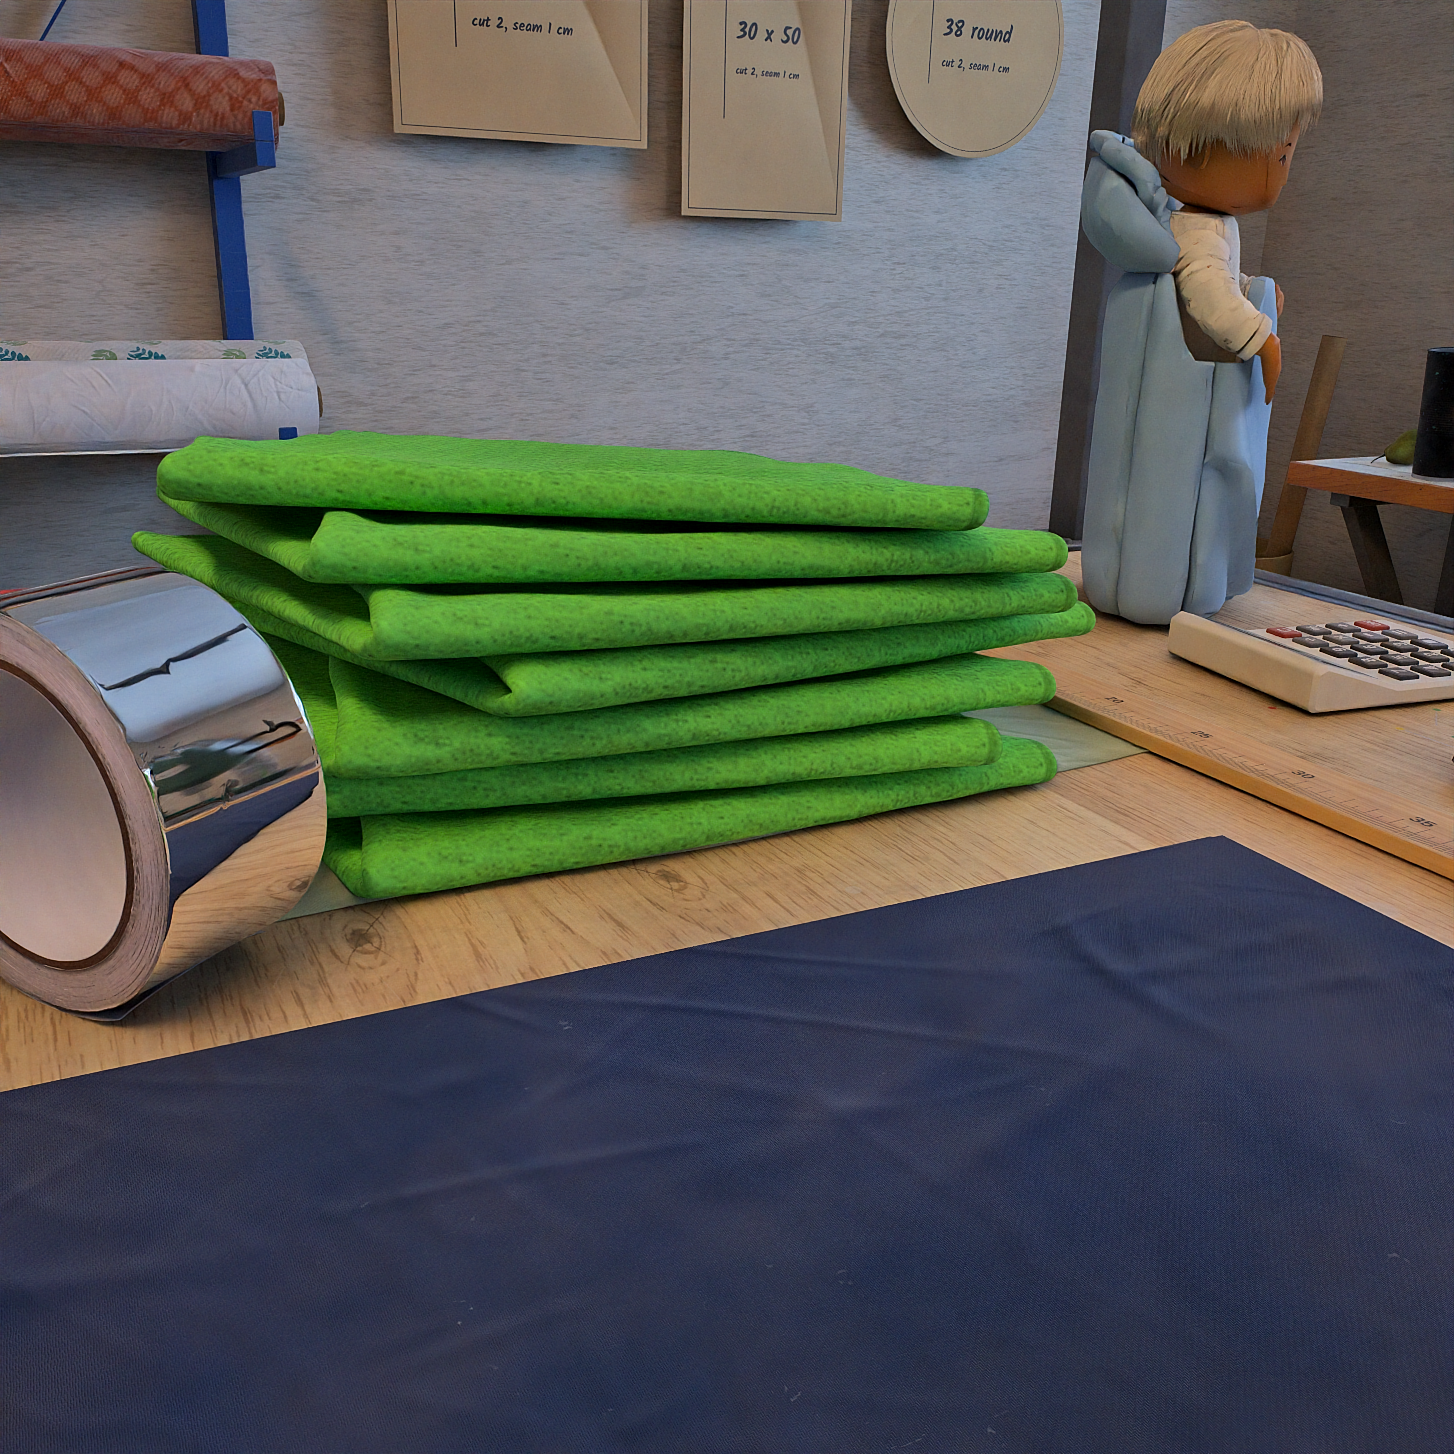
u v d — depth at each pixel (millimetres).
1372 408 2841
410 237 2181
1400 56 2684
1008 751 508
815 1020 337
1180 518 711
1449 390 2121
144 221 2001
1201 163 689
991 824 478
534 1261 254
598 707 412
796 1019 337
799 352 2568
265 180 2059
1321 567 3004
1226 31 672
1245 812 494
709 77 2260
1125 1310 245
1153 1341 238
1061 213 2750
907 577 481
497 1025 331
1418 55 2651
